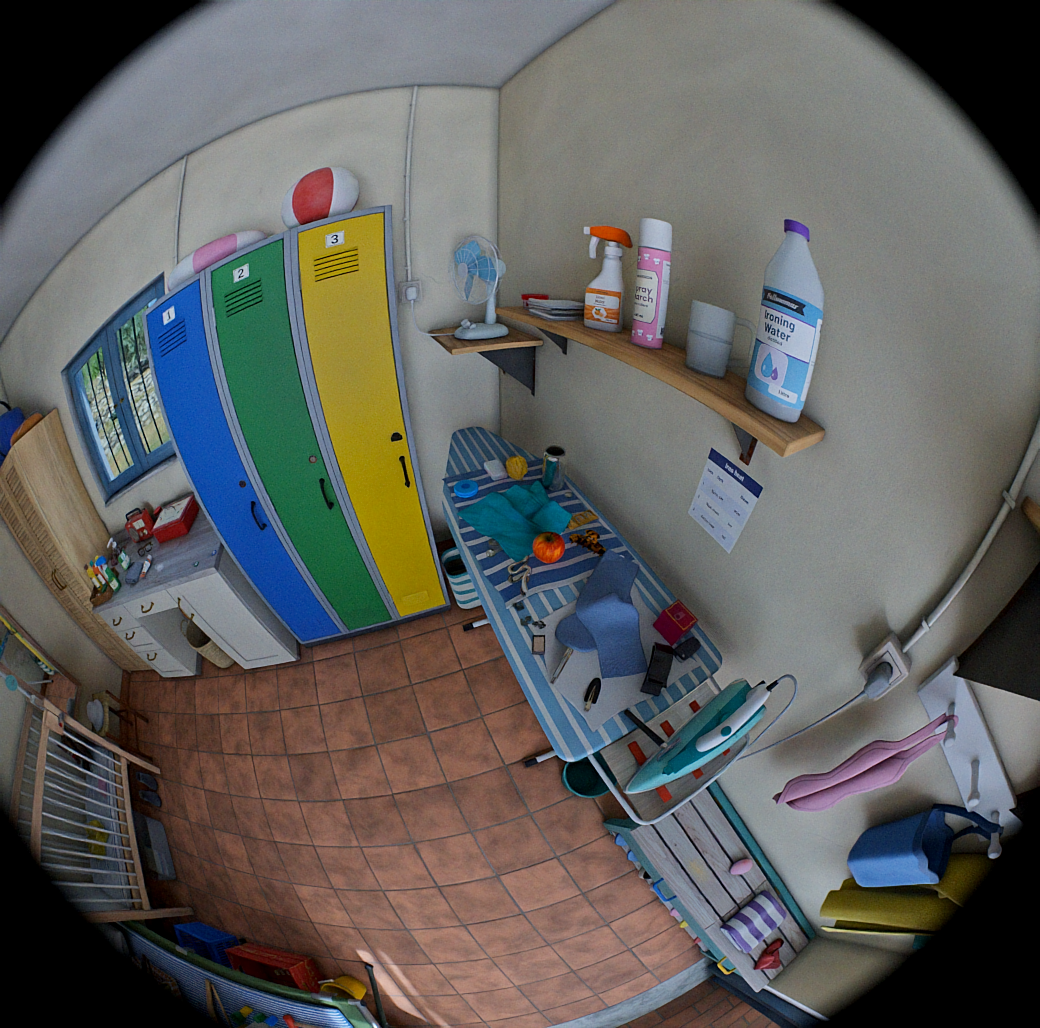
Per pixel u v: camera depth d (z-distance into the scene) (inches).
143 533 32.04
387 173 26.08
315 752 39.02
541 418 46.32
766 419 11.72
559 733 19.02
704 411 20.98
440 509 70.03
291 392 29.70
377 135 19.50
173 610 40.83
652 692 20.61
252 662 45.52
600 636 24.30
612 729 18.98
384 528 46.57
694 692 20.84
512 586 28.78
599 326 22.88
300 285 22.82
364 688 50.88
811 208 5.52
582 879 23.99
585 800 36.51
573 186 21.74
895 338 5.32
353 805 32.61
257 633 42.22
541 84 12.07
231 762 30.19
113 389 18.82
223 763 29.05
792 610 16.47
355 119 14.93
